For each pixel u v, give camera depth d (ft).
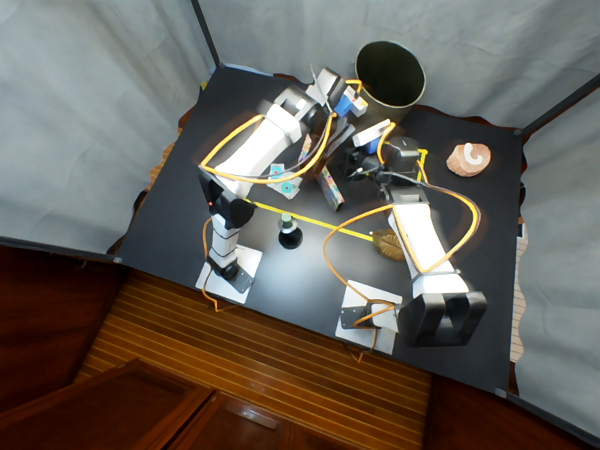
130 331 5.108
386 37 2.568
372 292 2.486
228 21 2.928
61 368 4.516
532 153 2.845
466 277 2.544
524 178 2.816
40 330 3.928
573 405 1.755
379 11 2.379
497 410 3.179
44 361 4.148
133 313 5.215
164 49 2.589
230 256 2.078
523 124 2.997
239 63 3.485
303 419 4.558
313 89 1.477
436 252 1.202
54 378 4.432
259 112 3.253
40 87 1.724
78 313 4.534
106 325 5.157
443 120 3.132
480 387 2.247
